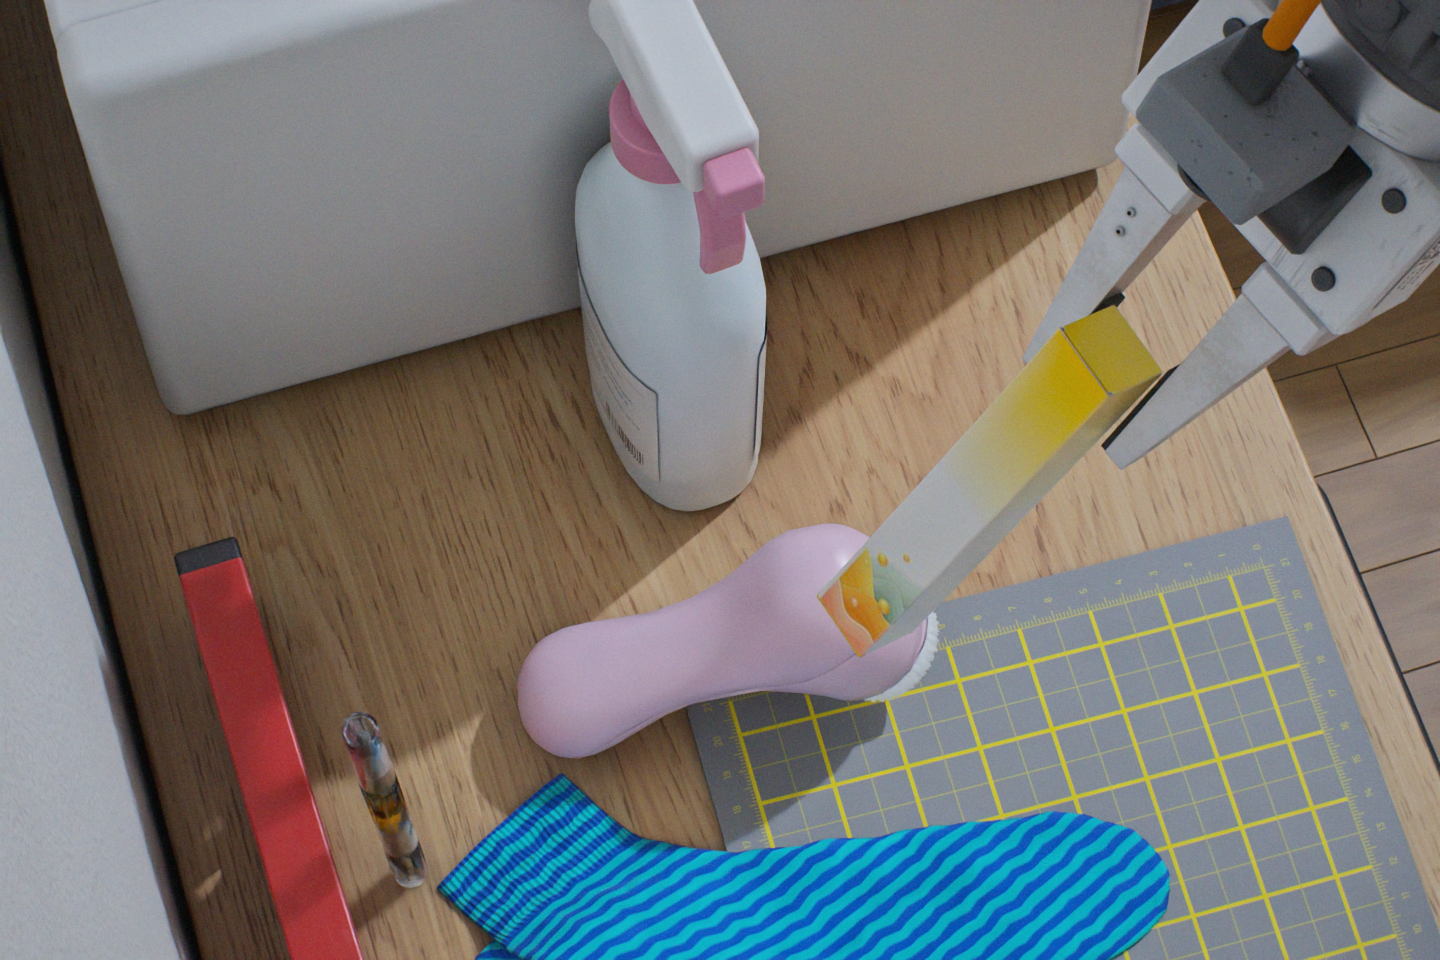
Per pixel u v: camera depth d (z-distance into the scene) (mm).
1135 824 1110
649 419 1104
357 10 995
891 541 929
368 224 1095
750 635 1081
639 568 1155
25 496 941
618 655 1100
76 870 761
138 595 1150
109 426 1179
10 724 701
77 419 1181
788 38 1073
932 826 1105
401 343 1170
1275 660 1136
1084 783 1116
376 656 1140
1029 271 1207
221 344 1133
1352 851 1105
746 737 1124
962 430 1178
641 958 1068
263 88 1008
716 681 1090
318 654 1140
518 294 1165
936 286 1204
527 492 1168
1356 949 1089
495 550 1158
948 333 1195
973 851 1101
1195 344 1193
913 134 1151
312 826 1057
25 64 1248
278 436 1177
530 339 1194
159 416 1181
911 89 1124
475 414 1181
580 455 1174
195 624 1089
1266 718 1126
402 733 1127
